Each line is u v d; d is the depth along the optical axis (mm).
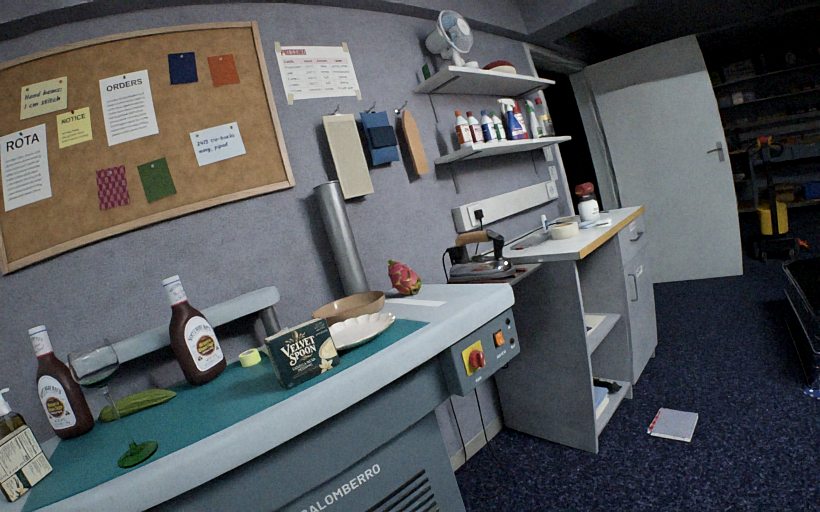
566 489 1123
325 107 1157
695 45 1916
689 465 967
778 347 1263
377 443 651
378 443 653
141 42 764
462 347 734
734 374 1281
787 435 807
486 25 1667
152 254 820
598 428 1261
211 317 801
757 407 1023
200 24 865
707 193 2219
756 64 2978
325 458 584
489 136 1459
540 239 1469
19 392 552
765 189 3441
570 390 1272
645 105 2342
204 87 894
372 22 1289
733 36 2836
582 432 1273
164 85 820
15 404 538
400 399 690
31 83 565
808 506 521
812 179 2840
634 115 2426
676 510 823
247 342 971
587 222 1420
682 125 2200
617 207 2794
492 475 1331
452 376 738
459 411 1468
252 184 988
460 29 1295
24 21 490
